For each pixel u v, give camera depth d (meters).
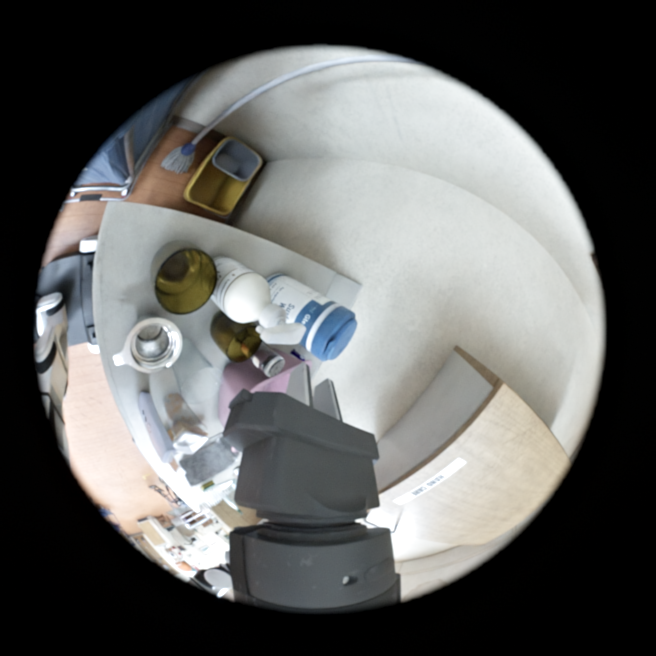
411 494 0.215
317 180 0.604
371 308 0.564
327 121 0.307
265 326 0.193
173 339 0.197
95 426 0.388
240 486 0.063
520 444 0.113
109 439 0.520
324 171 0.583
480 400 0.186
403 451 0.327
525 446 0.103
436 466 0.198
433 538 0.161
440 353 0.466
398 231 0.491
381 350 0.559
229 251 0.250
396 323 0.529
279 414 0.080
